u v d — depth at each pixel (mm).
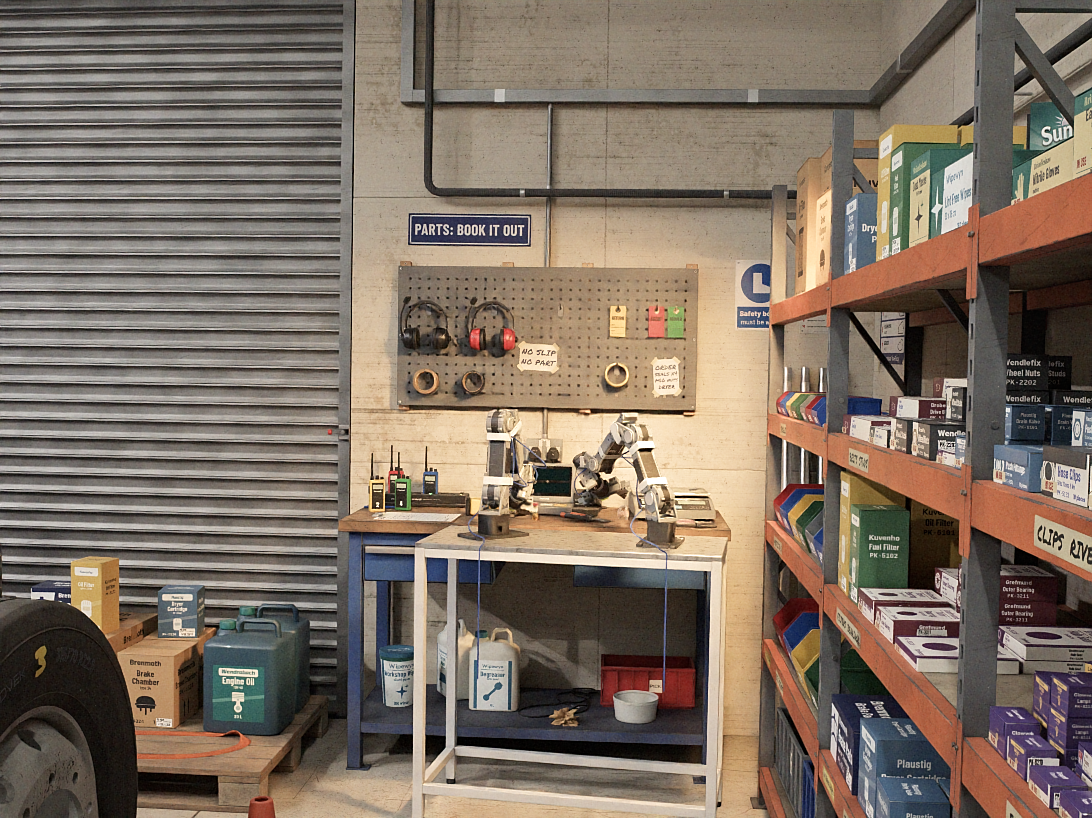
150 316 4960
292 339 4920
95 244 4965
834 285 2729
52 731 2345
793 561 3305
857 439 2528
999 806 1465
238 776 3853
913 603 2343
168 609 4530
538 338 4715
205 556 4981
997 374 1615
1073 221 1260
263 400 4934
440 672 4670
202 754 3994
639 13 4688
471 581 4239
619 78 4703
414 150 4771
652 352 4685
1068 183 1275
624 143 4711
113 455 4980
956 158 2004
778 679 3561
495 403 4737
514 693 4443
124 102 4927
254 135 4900
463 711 4438
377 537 4258
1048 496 1420
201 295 4938
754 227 4685
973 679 1633
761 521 4726
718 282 4703
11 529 5034
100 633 2541
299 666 4502
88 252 4955
